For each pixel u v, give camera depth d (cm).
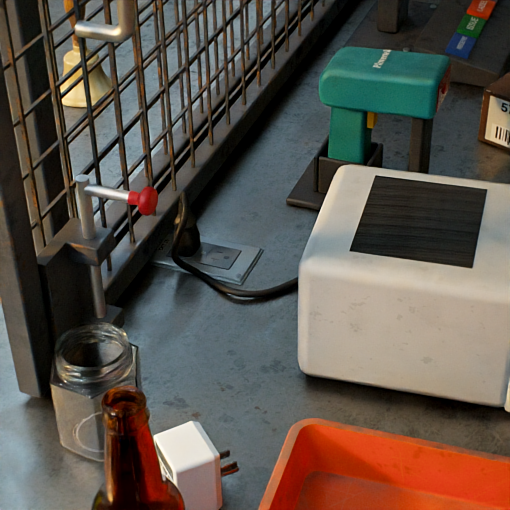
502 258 90.2
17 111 94.1
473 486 86.1
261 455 91.8
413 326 91.1
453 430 93.7
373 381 96.1
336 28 157.4
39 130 94.9
